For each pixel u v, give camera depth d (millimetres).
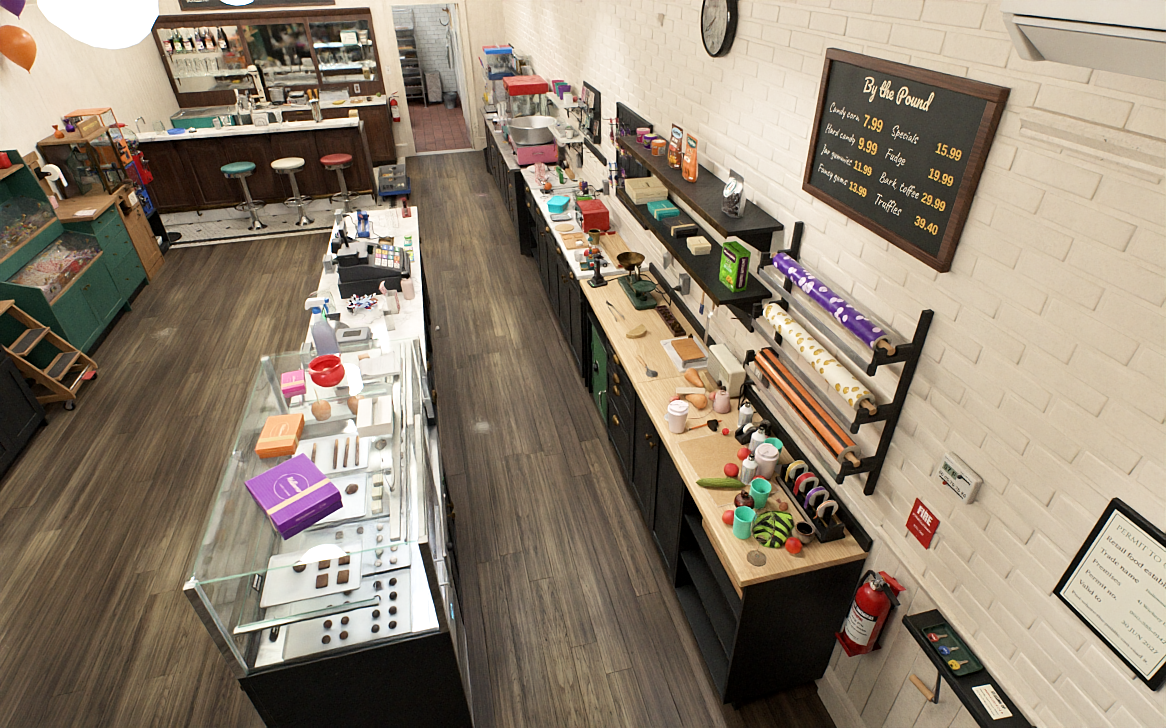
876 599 2057
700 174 2991
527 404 4464
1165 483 1222
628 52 3951
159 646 2962
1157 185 1162
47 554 3430
